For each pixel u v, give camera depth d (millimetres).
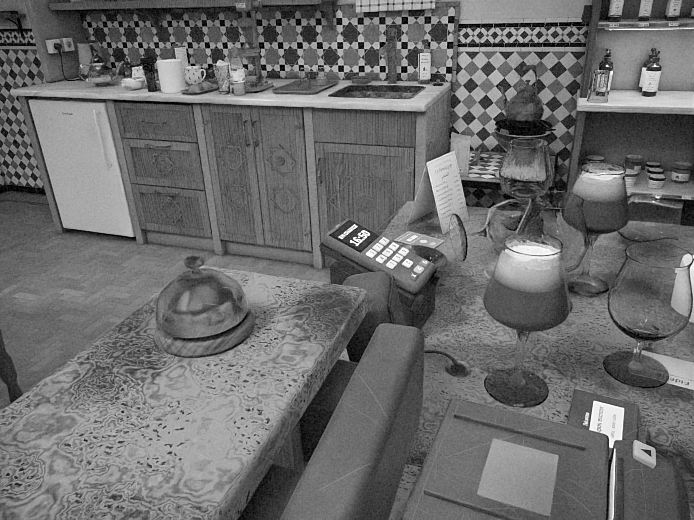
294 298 524
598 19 2402
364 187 2756
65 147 3311
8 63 3933
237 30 3239
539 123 2741
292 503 190
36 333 2572
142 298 2829
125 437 369
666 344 777
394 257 808
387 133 2595
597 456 433
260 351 450
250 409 389
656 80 2479
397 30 2935
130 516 313
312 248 3020
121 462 349
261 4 2802
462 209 1193
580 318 843
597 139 2818
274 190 2943
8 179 4422
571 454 436
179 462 347
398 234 1147
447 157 1155
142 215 3326
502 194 3115
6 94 4059
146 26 3430
